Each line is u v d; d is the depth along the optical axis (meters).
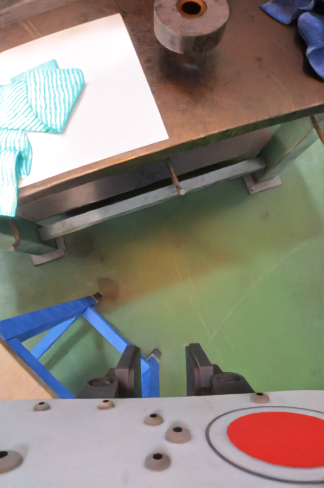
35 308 1.024
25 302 1.027
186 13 0.292
